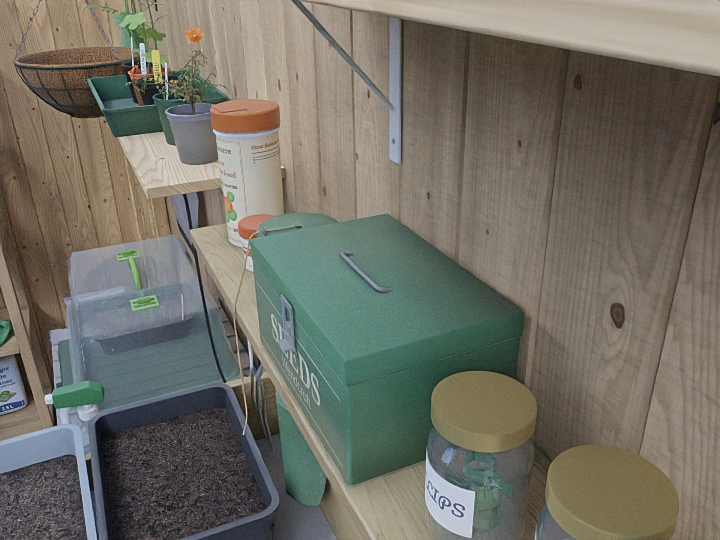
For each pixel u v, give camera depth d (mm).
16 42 2315
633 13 119
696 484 429
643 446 467
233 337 1776
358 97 791
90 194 2627
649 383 452
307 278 603
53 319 2766
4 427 2588
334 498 999
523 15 146
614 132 433
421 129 666
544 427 575
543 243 527
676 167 394
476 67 559
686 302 407
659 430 449
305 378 594
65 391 1192
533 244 536
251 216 908
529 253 544
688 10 109
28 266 2637
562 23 135
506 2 150
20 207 2536
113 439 1080
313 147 969
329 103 878
